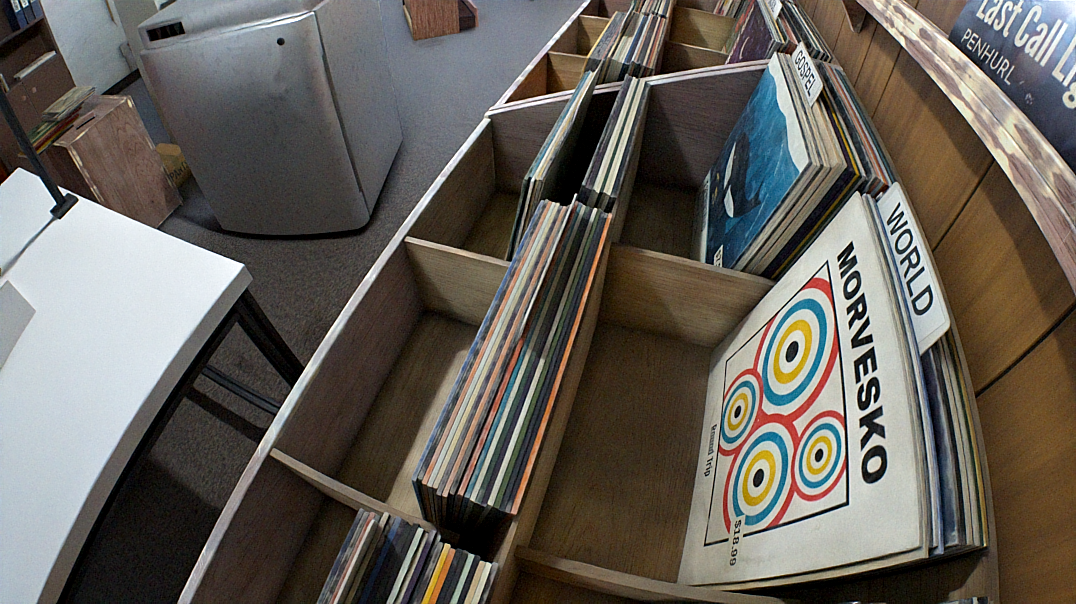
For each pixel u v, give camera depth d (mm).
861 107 520
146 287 479
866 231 339
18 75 1439
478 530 407
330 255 1655
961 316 275
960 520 168
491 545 374
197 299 472
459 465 303
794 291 438
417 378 680
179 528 909
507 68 2778
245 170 1427
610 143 573
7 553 202
